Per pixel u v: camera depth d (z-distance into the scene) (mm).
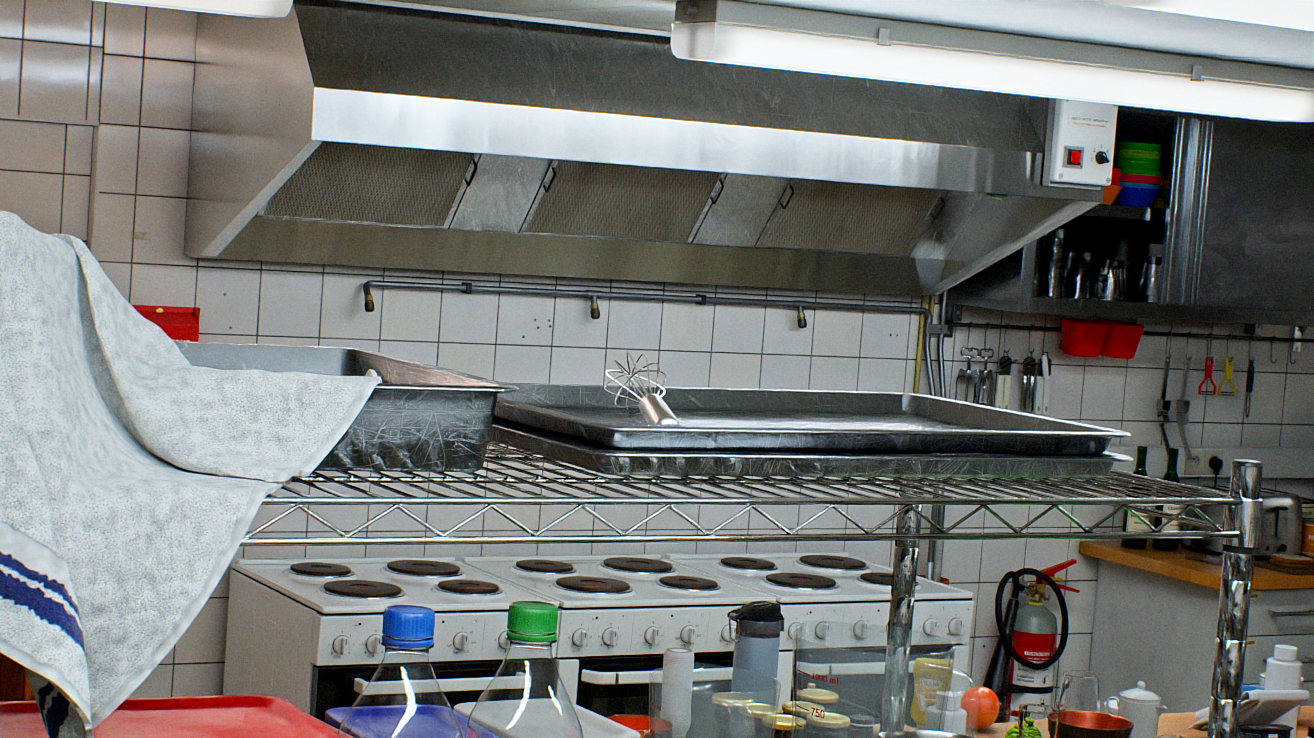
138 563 1545
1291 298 7134
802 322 6659
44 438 1529
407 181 5864
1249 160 6999
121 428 1664
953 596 6293
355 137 5188
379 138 5216
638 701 6412
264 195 5452
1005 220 6549
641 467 1852
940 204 6598
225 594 5979
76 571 1525
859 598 6148
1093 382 7257
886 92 5966
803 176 5754
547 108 5406
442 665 5594
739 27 4649
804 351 6739
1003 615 7181
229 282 5900
